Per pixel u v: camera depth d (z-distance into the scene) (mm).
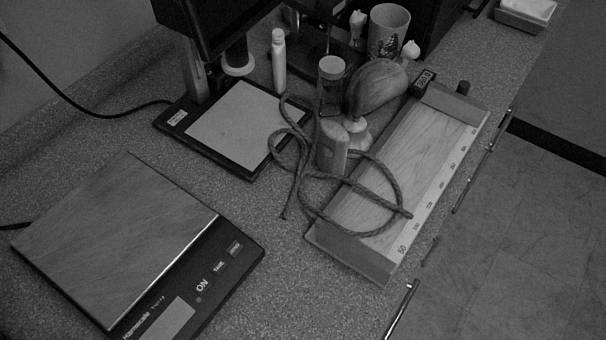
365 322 644
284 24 1035
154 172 724
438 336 1511
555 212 1805
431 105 872
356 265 670
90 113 796
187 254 656
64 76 812
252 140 809
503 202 1826
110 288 611
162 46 949
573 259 1687
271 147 789
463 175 798
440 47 1001
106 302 600
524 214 1796
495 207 1812
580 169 1933
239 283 659
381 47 880
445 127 847
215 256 661
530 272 1653
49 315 640
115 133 836
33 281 668
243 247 673
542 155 1973
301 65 918
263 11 646
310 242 713
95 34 824
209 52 584
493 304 1580
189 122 832
